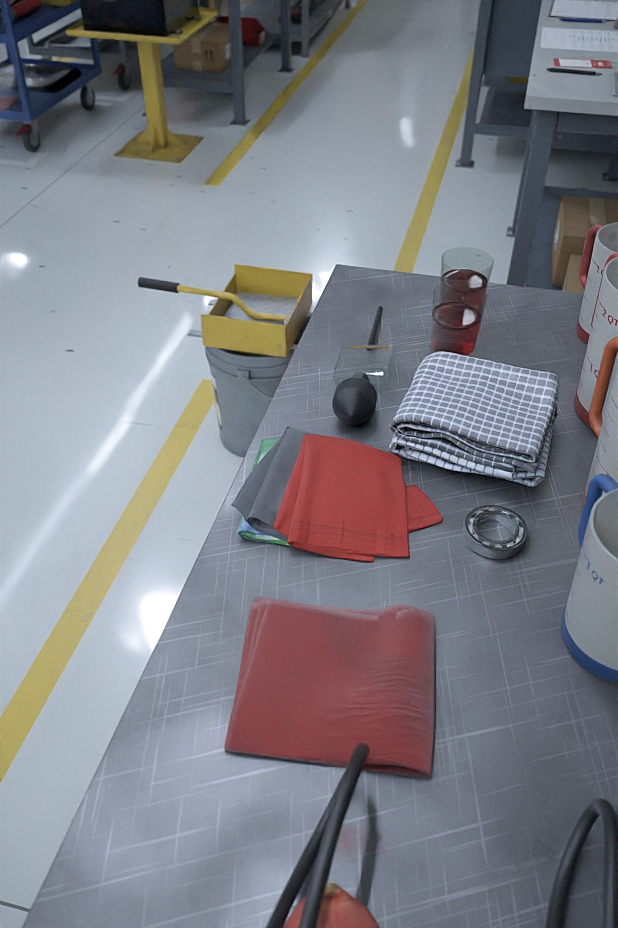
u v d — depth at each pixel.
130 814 0.664
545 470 0.976
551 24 2.470
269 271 2.249
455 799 0.674
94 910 0.611
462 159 3.948
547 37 2.364
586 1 2.664
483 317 1.233
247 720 0.719
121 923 0.604
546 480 0.963
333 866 0.634
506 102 4.044
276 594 0.834
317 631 0.790
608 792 0.679
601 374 0.915
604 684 0.756
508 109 3.969
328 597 0.831
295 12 5.463
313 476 0.923
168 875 0.629
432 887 0.623
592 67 2.152
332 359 1.149
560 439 1.019
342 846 0.645
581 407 1.036
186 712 0.733
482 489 0.951
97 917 0.607
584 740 0.714
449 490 0.950
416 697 0.727
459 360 1.018
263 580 0.848
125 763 0.697
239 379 2.151
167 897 0.617
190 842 0.648
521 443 0.919
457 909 0.611
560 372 1.126
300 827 0.656
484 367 1.009
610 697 0.746
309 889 0.531
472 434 0.926
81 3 3.587
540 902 0.615
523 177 3.259
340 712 0.720
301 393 1.089
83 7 3.595
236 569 0.859
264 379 2.143
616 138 2.663
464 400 0.965
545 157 2.106
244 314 2.215
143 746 0.709
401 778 0.687
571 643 0.769
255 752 0.700
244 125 4.369
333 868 0.633
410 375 1.121
